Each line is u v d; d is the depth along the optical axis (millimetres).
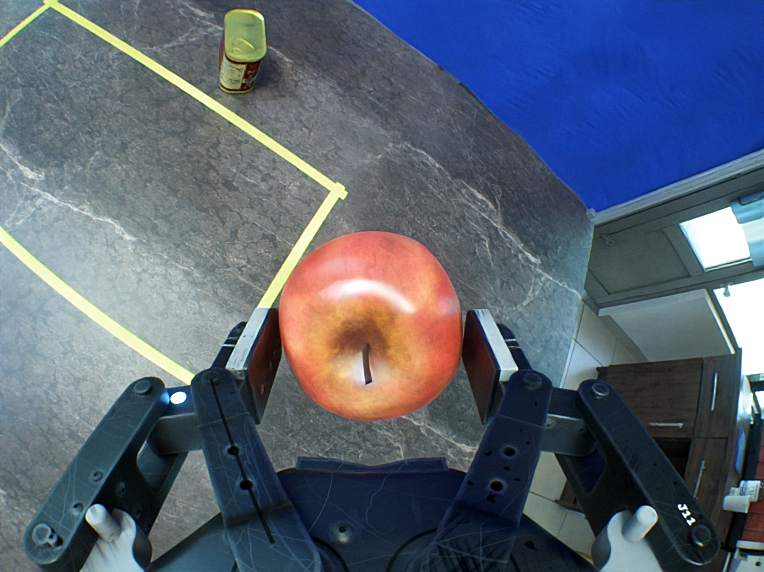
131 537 55
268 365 121
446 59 691
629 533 56
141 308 401
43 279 346
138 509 68
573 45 539
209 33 498
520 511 55
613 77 555
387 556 54
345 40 616
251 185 493
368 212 567
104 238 392
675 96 506
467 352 134
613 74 550
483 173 698
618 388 1675
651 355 2025
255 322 121
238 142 494
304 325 119
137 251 410
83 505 52
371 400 121
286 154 524
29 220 344
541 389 92
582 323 1900
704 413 1189
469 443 571
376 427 508
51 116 369
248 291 467
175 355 411
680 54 441
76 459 62
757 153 467
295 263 502
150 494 74
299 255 506
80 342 358
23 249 336
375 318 117
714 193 1051
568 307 743
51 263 354
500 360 105
